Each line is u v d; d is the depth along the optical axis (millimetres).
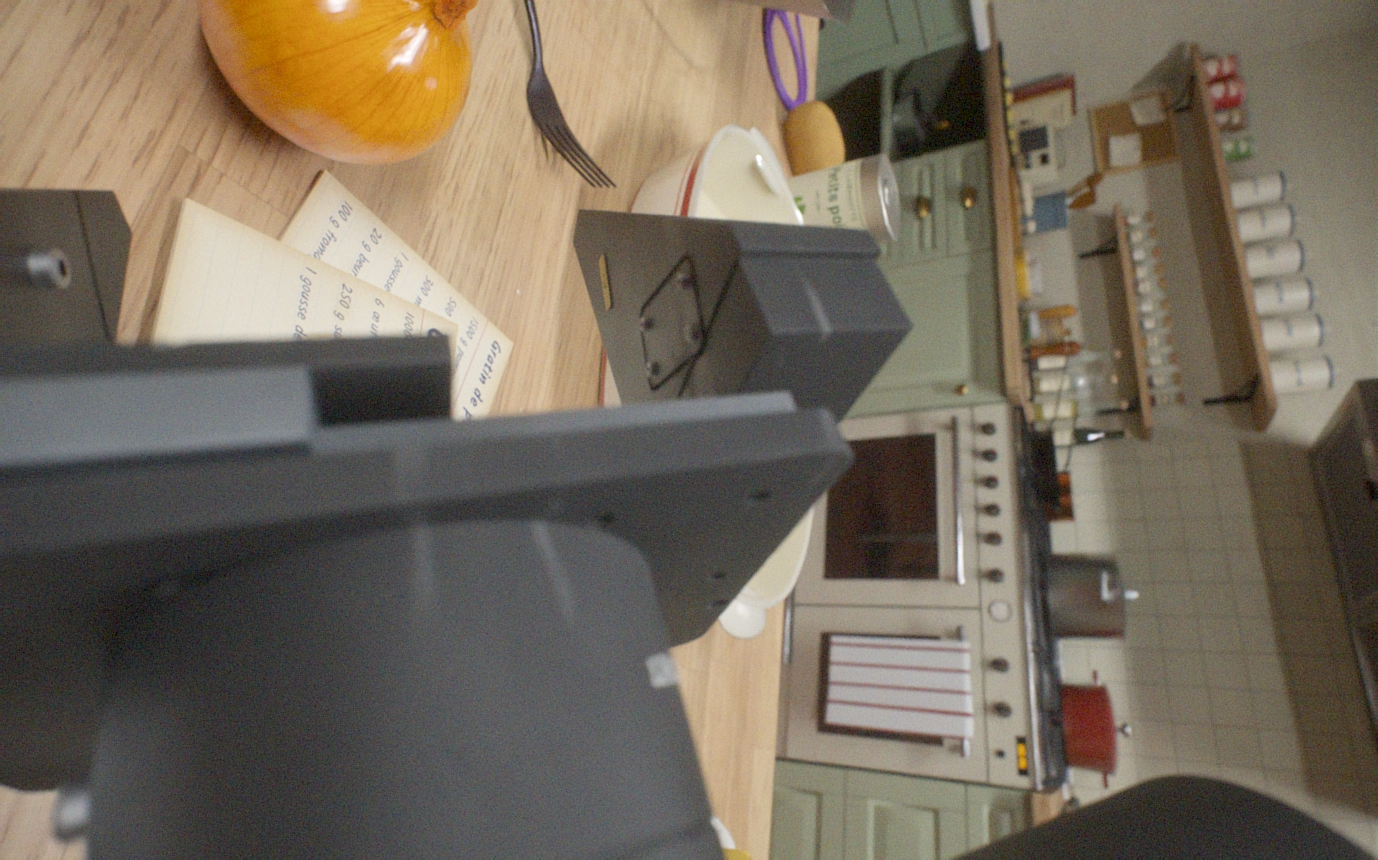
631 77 456
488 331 319
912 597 1942
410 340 73
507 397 329
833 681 1883
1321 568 2017
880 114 3060
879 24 2096
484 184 328
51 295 110
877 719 1793
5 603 58
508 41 352
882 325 104
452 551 68
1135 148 2755
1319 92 2534
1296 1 2485
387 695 60
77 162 191
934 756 1771
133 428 60
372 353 71
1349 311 2234
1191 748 1994
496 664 64
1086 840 87
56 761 90
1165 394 2296
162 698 61
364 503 63
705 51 562
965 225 2312
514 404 333
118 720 63
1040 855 86
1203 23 2590
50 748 86
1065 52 2749
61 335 112
